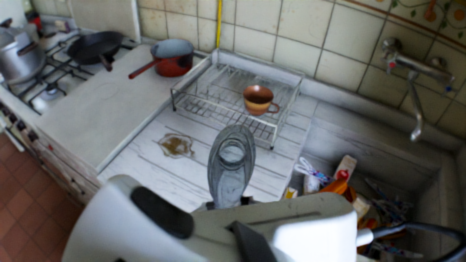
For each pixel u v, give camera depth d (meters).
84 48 0.957
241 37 0.818
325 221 0.146
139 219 0.086
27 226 1.191
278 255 0.106
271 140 0.674
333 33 0.671
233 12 0.766
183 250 0.082
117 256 0.086
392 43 0.589
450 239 0.470
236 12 0.762
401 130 0.740
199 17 0.834
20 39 0.664
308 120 0.740
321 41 0.704
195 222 0.107
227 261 0.085
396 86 0.678
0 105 0.811
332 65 0.739
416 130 0.445
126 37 1.004
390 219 0.677
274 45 0.786
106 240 0.087
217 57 0.891
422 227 0.135
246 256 0.078
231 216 0.193
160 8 0.874
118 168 0.575
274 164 0.618
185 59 0.797
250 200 0.247
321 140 0.798
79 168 0.653
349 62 0.706
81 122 0.653
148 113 0.696
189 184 0.562
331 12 0.635
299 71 0.768
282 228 0.145
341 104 0.790
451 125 0.653
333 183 0.704
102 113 0.684
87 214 0.091
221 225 0.151
